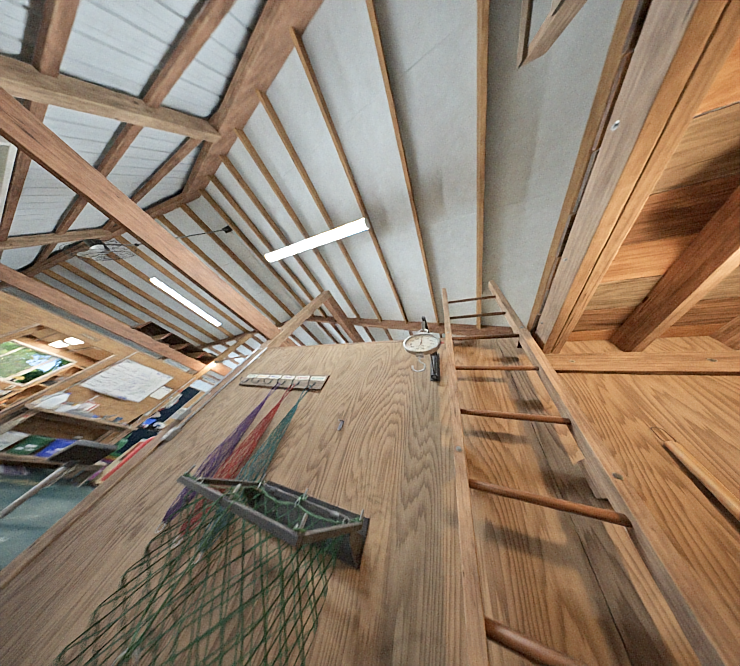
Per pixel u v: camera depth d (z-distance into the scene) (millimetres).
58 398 2671
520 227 1724
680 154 489
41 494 2115
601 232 556
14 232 2758
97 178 1309
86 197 1275
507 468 700
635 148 425
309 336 6457
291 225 3023
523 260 1926
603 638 416
